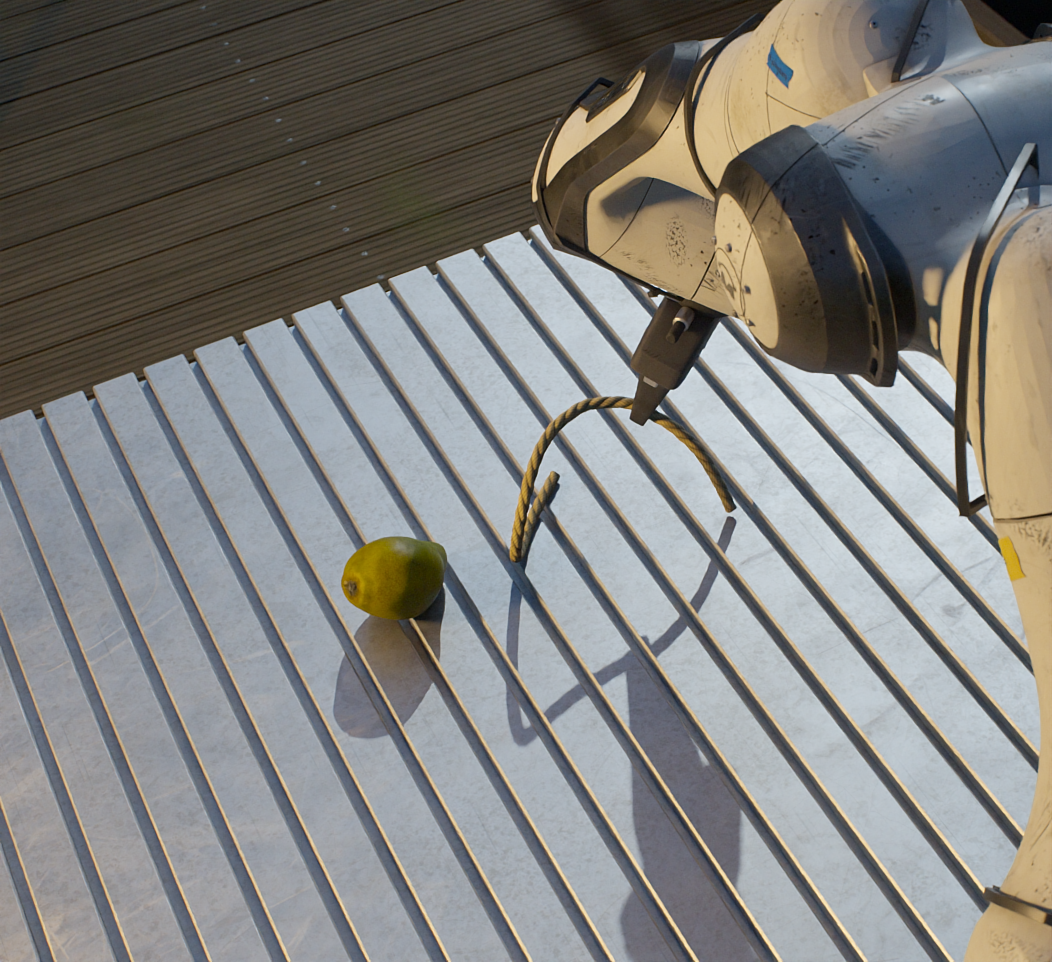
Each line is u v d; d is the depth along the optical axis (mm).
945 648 1553
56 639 1666
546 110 3601
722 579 1626
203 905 1461
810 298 928
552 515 1702
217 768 1549
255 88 3764
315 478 1768
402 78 3730
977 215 922
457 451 1769
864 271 914
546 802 1490
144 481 1790
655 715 1535
